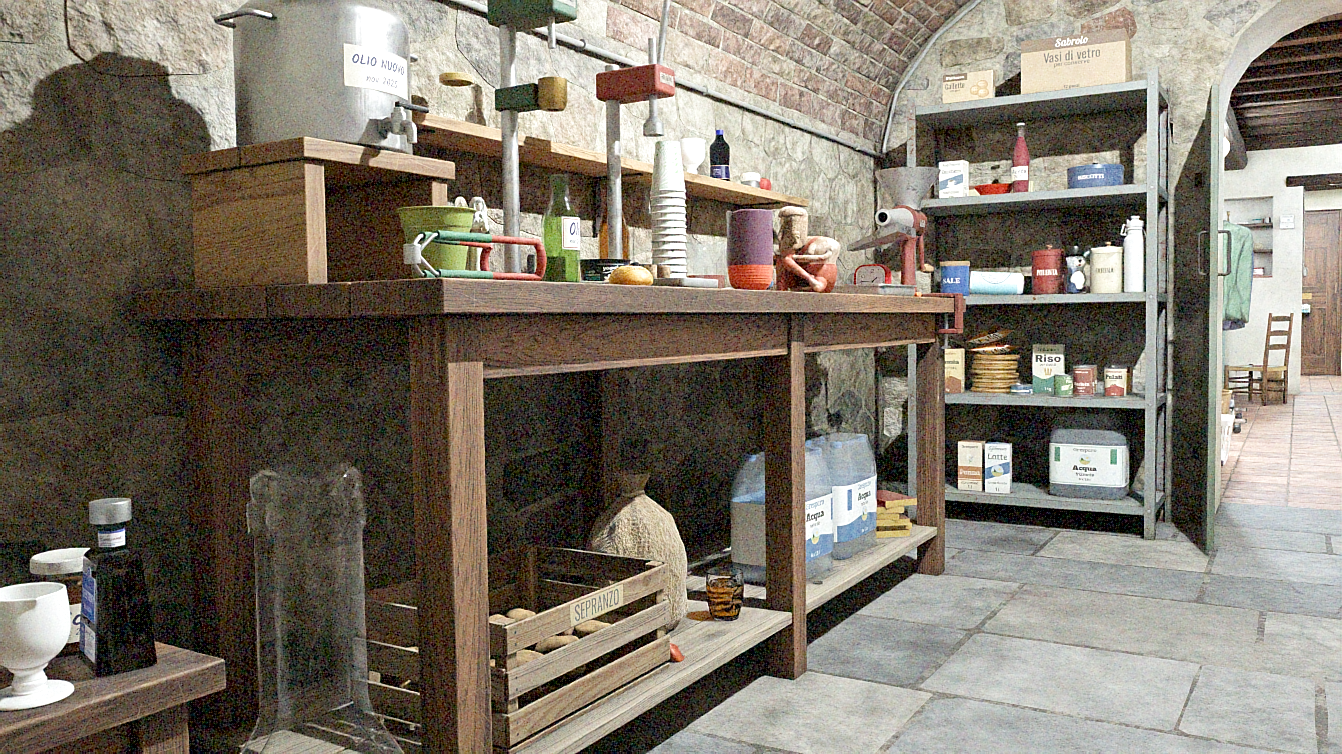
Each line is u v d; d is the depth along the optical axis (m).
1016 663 2.367
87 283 1.557
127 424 1.616
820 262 2.437
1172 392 3.926
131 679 1.059
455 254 1.508
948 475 4.390
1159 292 3.920
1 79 1.444
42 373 1.499
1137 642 2.501
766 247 2.105
